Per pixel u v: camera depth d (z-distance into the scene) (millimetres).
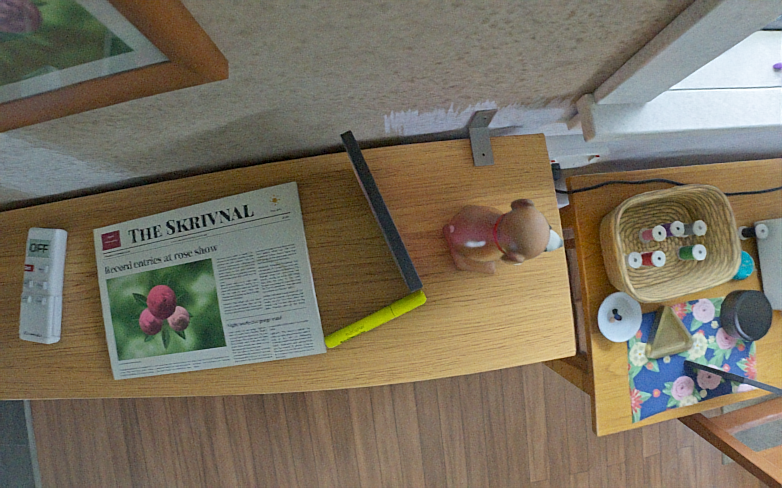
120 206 419
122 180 428
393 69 274
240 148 396
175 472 1292
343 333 390
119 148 332
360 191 416
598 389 587
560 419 1293
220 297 402
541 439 1288
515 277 407
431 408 1305
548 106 373
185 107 280
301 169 419
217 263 405
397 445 1295
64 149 308
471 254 358
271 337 398
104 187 442
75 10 146
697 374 585
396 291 407
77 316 409
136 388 401
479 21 220
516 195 414
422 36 233
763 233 561
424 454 1291
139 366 397
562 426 1291
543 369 1310
